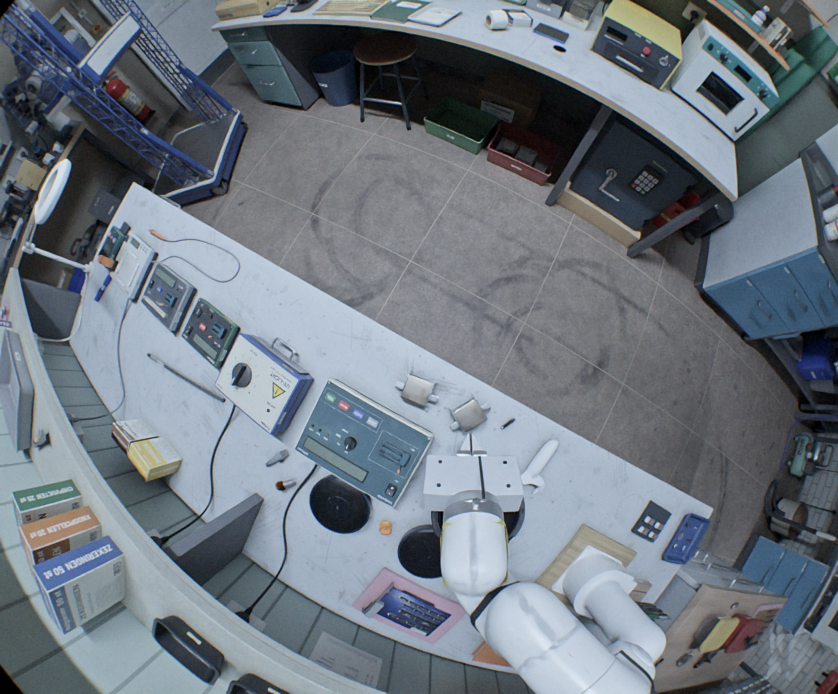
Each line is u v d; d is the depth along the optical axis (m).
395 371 0.559
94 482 0.238
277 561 0.524
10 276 0.292
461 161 1.418
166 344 0.585
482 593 0.255
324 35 1.147
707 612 0.346
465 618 0.497
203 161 1.299
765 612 0.296
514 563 0.510
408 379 0.528
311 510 0.508
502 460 0.402
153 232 0.609
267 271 0.590
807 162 0.451
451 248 1.368
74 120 0.686
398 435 0.500
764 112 0.393
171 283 0.561
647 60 0.556
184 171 1.200
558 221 1.366
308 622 0.444
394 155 1.435
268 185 1.449
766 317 0.940
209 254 0.603
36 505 0.134
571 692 0.118
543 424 0.539
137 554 0.216
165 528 0.433
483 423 0.544
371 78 1.518
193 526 0.500
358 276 1.369
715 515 1.151
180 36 1.009
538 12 0.692
